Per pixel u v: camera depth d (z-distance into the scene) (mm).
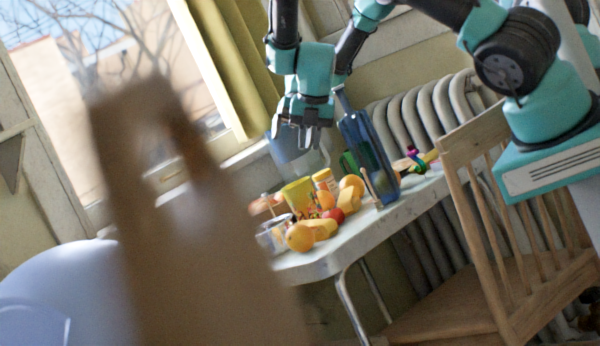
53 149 3009
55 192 2986
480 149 2522
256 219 413
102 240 225
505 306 2623
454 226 3315
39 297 1882
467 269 3060
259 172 3400
